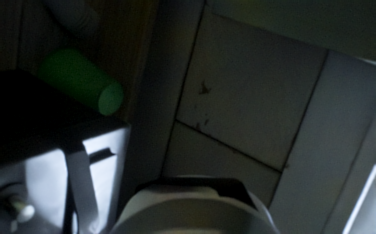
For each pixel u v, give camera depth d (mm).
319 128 507
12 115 363
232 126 593
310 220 532
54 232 360
